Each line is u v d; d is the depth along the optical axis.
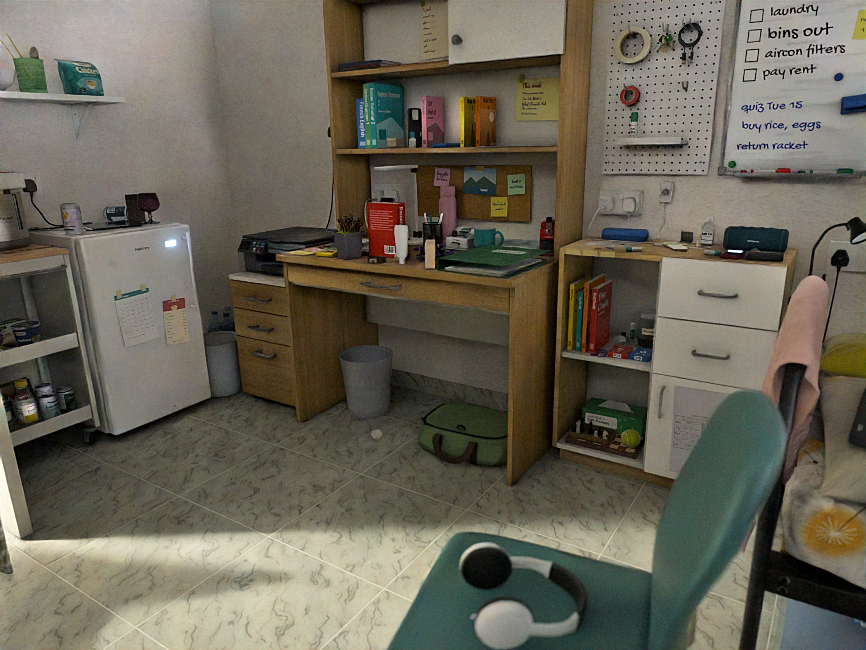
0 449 1.849
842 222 1.936
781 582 1.235
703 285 1.884
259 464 2.370
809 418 1.539
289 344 2.716
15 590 1.719
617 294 2.367
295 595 1.677
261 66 3.076
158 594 1.692
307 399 2.717
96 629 1.573
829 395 1.510
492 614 0.864
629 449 2.226
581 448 2.276
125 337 2.497
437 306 2.736
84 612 1.632
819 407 1.611
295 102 3.015
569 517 1.998
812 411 1.535
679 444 2.045
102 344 2.430
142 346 2.573
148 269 2.547
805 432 1.436
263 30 3.012
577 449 2.281
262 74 3.085
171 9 2.990
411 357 3.016
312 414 2.757
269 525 1.989
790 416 1.248
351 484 2.218
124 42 2.826
